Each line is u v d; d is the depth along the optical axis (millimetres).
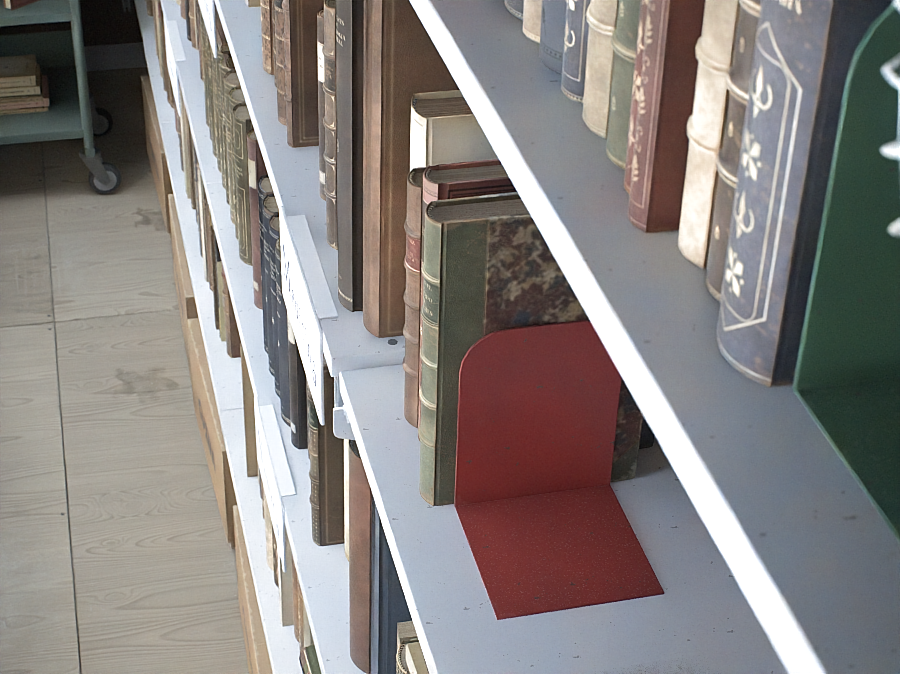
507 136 663
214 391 2501
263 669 2184
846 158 469
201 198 2650
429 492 1074
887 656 420
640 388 533
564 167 640
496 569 1027
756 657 970
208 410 2711
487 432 1049
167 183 3451
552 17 700
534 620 992
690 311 555
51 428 2965
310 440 1543
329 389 1503
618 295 563
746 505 470
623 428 1080
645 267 578
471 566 1031
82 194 3693
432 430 1044
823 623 430
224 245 2086
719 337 533
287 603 2045
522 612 995
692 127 559
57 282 3379
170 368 3135
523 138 660
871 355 515
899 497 472
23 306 3300
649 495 1095
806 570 447
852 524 464
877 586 442
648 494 1095
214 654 2504
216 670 2476
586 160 645
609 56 640
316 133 1475
